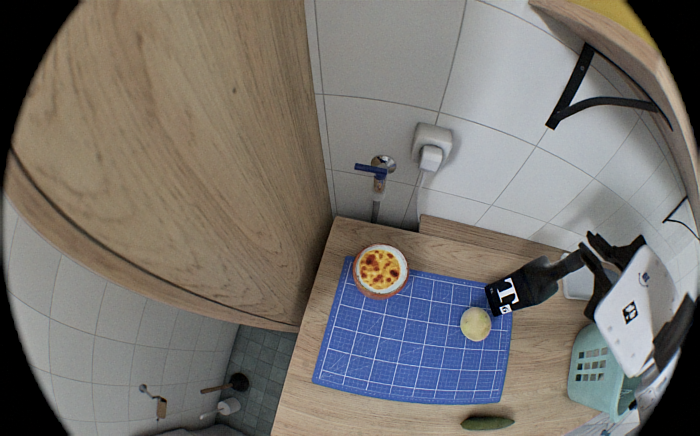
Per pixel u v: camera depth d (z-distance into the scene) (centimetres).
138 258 10.3
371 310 45.6
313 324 44.3
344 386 37.6
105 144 6.1
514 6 12.2
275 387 105.1
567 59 13.9
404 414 34.2
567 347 35.9
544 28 12.4
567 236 45.5
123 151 7.7
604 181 25.6
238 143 19.5
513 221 49.1
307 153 38.5
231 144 18.5
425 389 36.6
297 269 46.7
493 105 26.9
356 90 32.2
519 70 20.0
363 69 28.5
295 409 34.8
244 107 18.5
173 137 11.6
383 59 26.3
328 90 33.2
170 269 13.6
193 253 16.3
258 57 17.3
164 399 47.1
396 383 37.7
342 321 44.5
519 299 34.1
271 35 17.4
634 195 21.3
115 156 7.1
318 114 38.3
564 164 29.0
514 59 19.0
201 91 12.5
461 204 50.1
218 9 9.3
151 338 53.0
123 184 8.3
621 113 12.8
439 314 44.6
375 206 50.4
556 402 28.1
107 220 7.4
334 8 20.2
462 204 50.0
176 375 63.7
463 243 53.1
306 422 33.4
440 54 23.1
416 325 43.7
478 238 53.7
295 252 43.6
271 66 20.0
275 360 113.7
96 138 5.3
